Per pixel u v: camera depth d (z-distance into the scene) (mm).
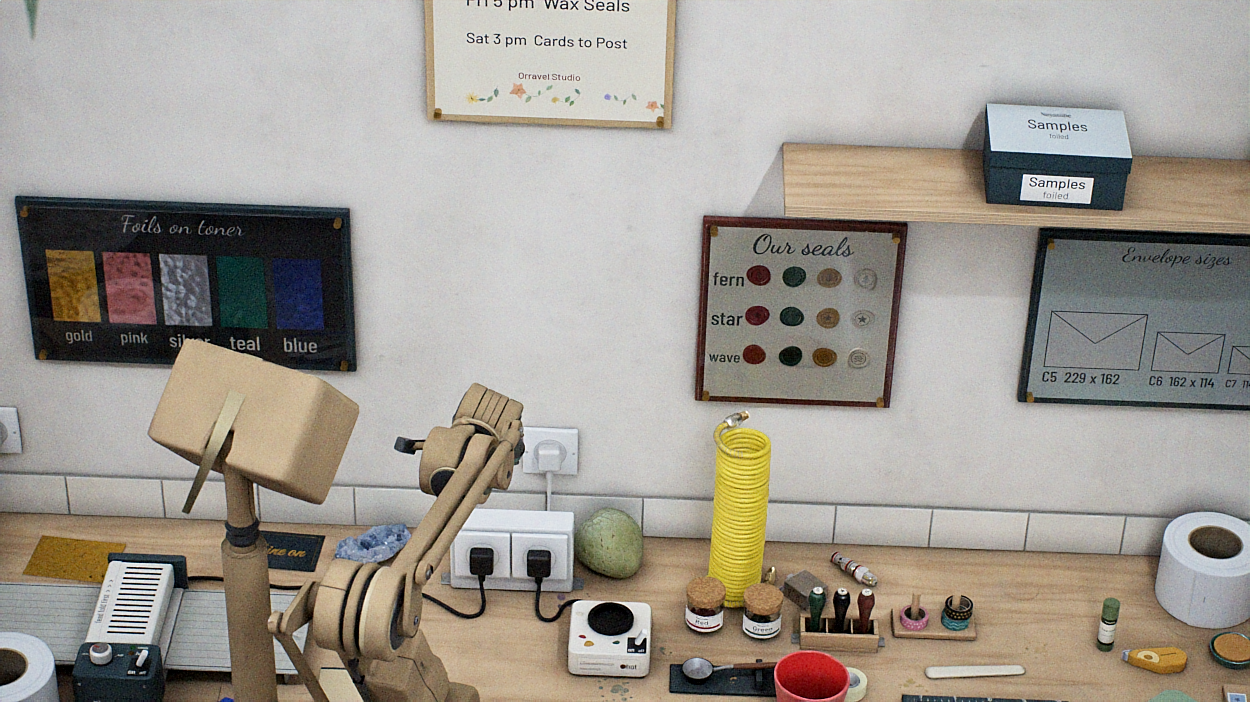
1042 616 3906
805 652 3681
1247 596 3874
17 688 3558
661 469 3970
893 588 3950
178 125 3645
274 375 2808
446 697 3082
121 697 3629
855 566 3958
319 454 2832
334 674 3749
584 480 3986
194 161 3678
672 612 3890
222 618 3793
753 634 3830
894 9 3512
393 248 3753
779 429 3920
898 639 3853
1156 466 3941
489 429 3132
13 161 3686
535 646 3818
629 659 3740
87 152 3675
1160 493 3970
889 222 3702
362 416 3927
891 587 3952
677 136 3634
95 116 3641
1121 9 3502
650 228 3722
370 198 3706
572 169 3669
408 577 2758
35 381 3906
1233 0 3490
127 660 3638
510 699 3722
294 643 2807
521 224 3724
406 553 2864
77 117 3642
